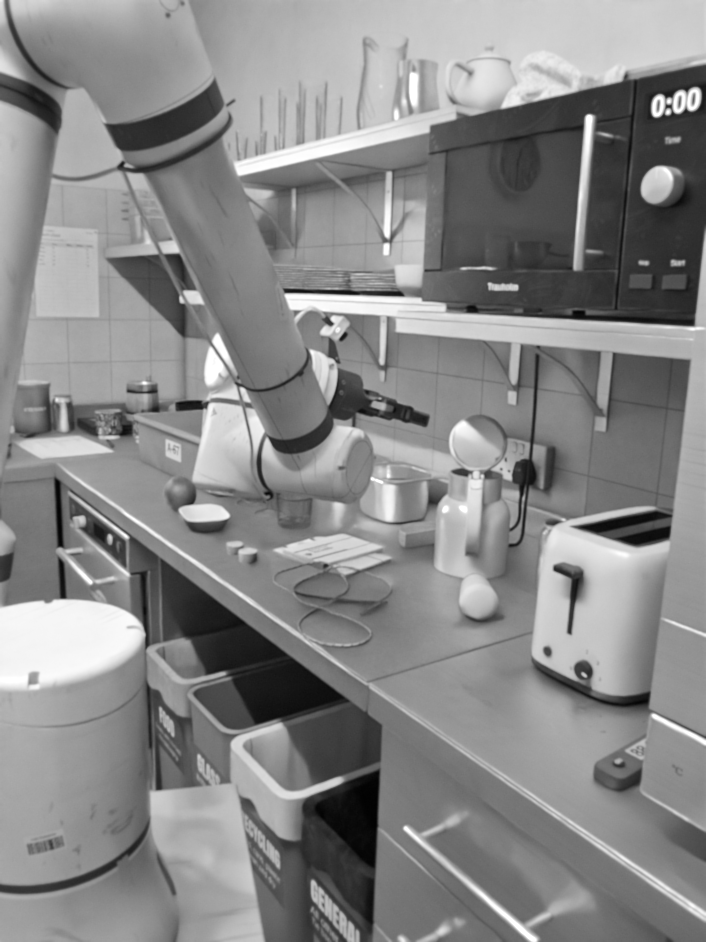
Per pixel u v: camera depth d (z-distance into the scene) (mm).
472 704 944
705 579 630
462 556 1362
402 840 981
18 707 552
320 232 2176
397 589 1309
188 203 757
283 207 2325
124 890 626
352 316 2089
